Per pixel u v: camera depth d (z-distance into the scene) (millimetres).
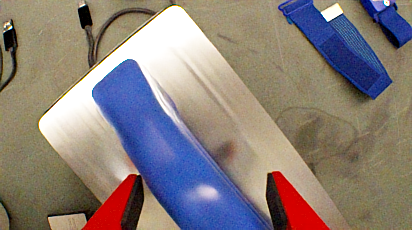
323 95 271
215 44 279
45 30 291
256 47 276
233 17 277
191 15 280
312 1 263
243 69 277
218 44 278
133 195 118
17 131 294
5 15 296
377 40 267
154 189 111
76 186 289
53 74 290
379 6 250
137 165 119
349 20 269
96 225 99
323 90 271
